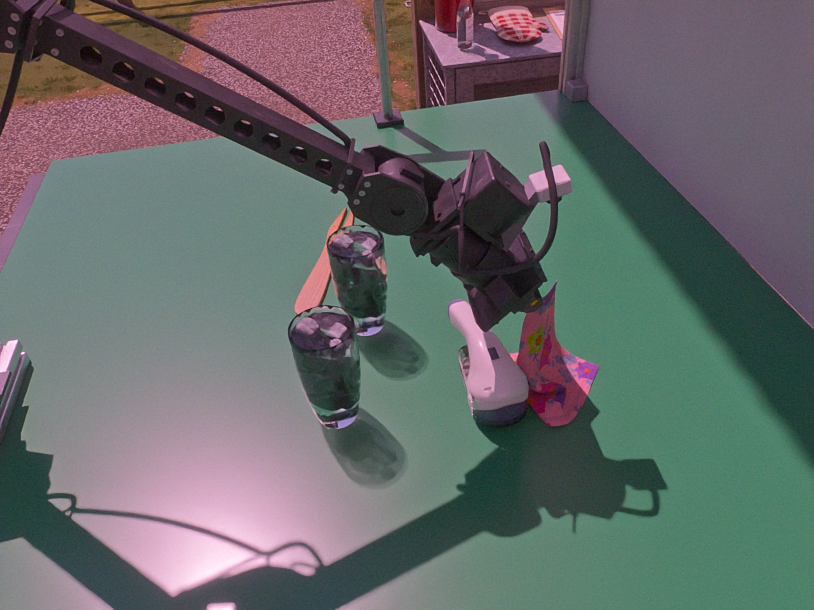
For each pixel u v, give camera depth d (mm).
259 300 1050
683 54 1129
